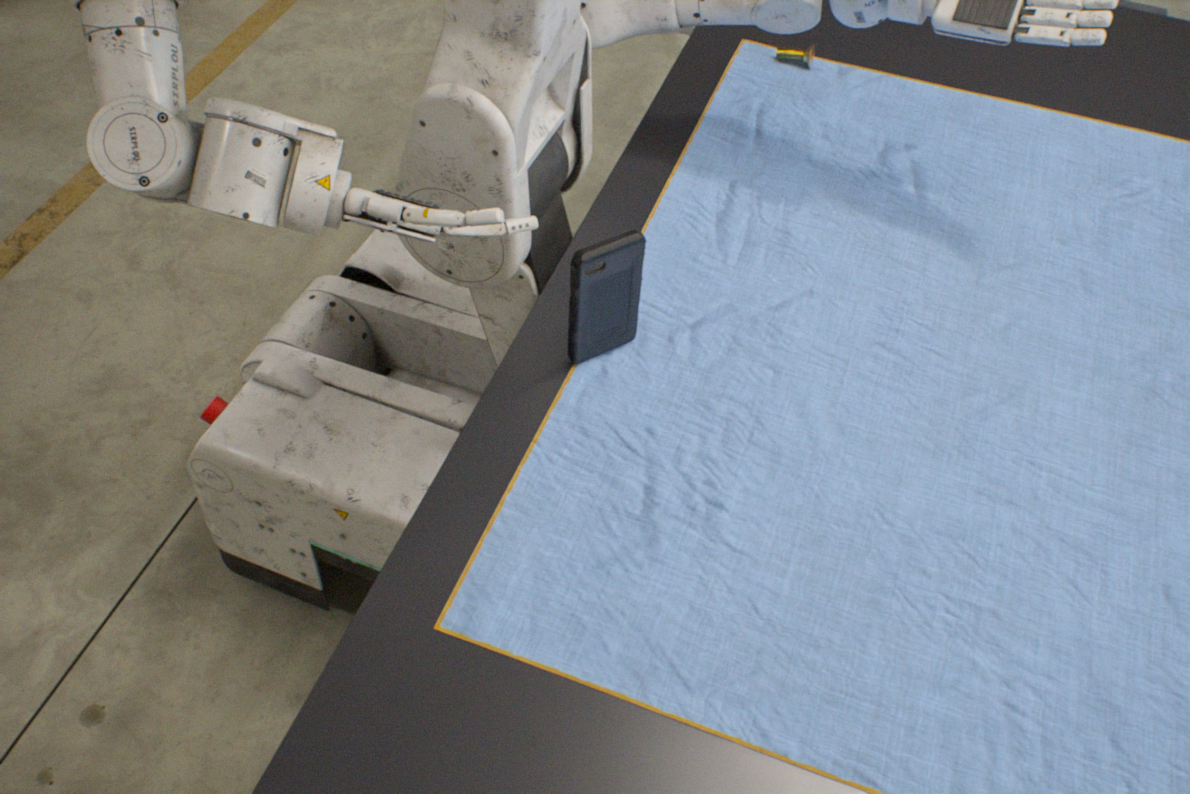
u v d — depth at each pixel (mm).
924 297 1202
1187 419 1103
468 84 1071
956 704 891
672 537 984
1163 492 1041
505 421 1064
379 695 876
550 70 1108
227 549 1638
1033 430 1085
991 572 975
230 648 1663
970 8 1142
